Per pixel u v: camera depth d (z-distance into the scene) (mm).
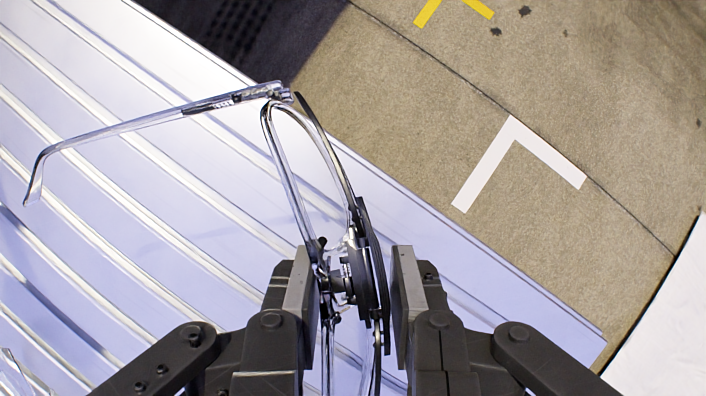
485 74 1114
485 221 1151
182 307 266
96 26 240
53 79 245
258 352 85
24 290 256
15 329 259
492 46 1107
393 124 1123
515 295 261
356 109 1117
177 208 252
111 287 256
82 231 256
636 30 1105
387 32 1099
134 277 257
